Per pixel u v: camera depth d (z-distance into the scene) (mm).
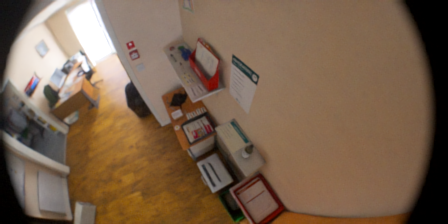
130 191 1595
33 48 931
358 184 246
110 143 2005
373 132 190
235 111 932
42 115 1307
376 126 180
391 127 139
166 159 1925
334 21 188
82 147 1892
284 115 504
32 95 1005
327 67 265
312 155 428
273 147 673
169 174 1800
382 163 167
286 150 576
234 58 648
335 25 191
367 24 123
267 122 636
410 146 88
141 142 2059
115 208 1402
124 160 1860
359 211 234
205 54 830
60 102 1639
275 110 544
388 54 108
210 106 1477
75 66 2383
